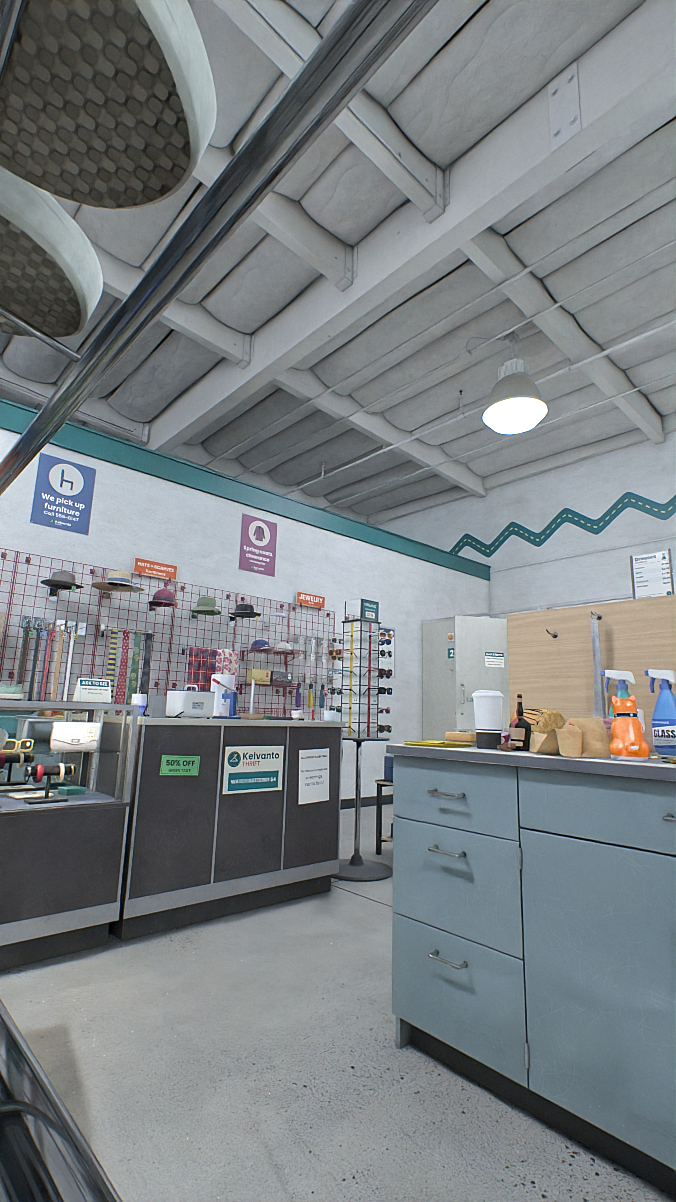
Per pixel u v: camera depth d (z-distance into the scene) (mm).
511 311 5191
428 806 1683
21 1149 181
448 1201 1139
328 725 3180
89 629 4364
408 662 6801
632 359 5727
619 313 5139
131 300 209
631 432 6916
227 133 3770
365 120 3461
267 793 2872
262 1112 1374
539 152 3430
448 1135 1318
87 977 2033
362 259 4602
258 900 2804
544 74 3392
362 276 4566
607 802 1313
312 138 146
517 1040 1382
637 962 1219
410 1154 1257
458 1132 1328
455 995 1523
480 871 1525
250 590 5409
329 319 4826
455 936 1550
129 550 4660
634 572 3458
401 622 6811
